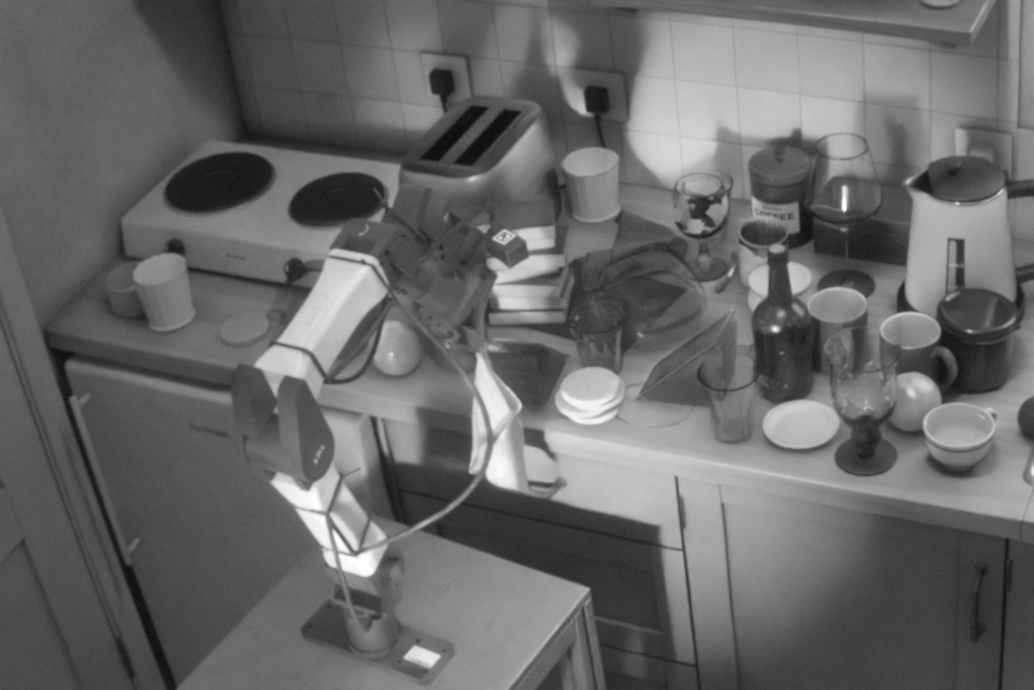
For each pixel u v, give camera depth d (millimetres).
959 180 2459
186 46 2924
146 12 2801
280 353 1922
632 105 2833
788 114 2749
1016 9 2520
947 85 2629
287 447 1918
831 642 2549
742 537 2484
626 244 2754
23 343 2630
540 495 2504
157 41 2844
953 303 2438
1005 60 2573
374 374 2546
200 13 2943
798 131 2761
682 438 2402
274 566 2801
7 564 2702
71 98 2660
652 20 2729
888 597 2460
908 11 2393
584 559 2619
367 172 2852
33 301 2655
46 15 2565
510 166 2654
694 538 2505
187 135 2973
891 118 2693
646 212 2854
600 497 2520
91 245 2773
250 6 2967
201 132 3011
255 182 2829
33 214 2621
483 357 2273
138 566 2942
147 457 2755
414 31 2886
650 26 2736
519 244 2143
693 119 2811
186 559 2878
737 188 2860
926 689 2543
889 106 2682
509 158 2651
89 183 2741
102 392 2701
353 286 1979
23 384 2663
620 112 2837
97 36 2692
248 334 2625
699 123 2812
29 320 2633
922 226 2485
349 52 2955
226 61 3043
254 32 2997
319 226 2722
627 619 2665
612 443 2401
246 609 2899
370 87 2984
